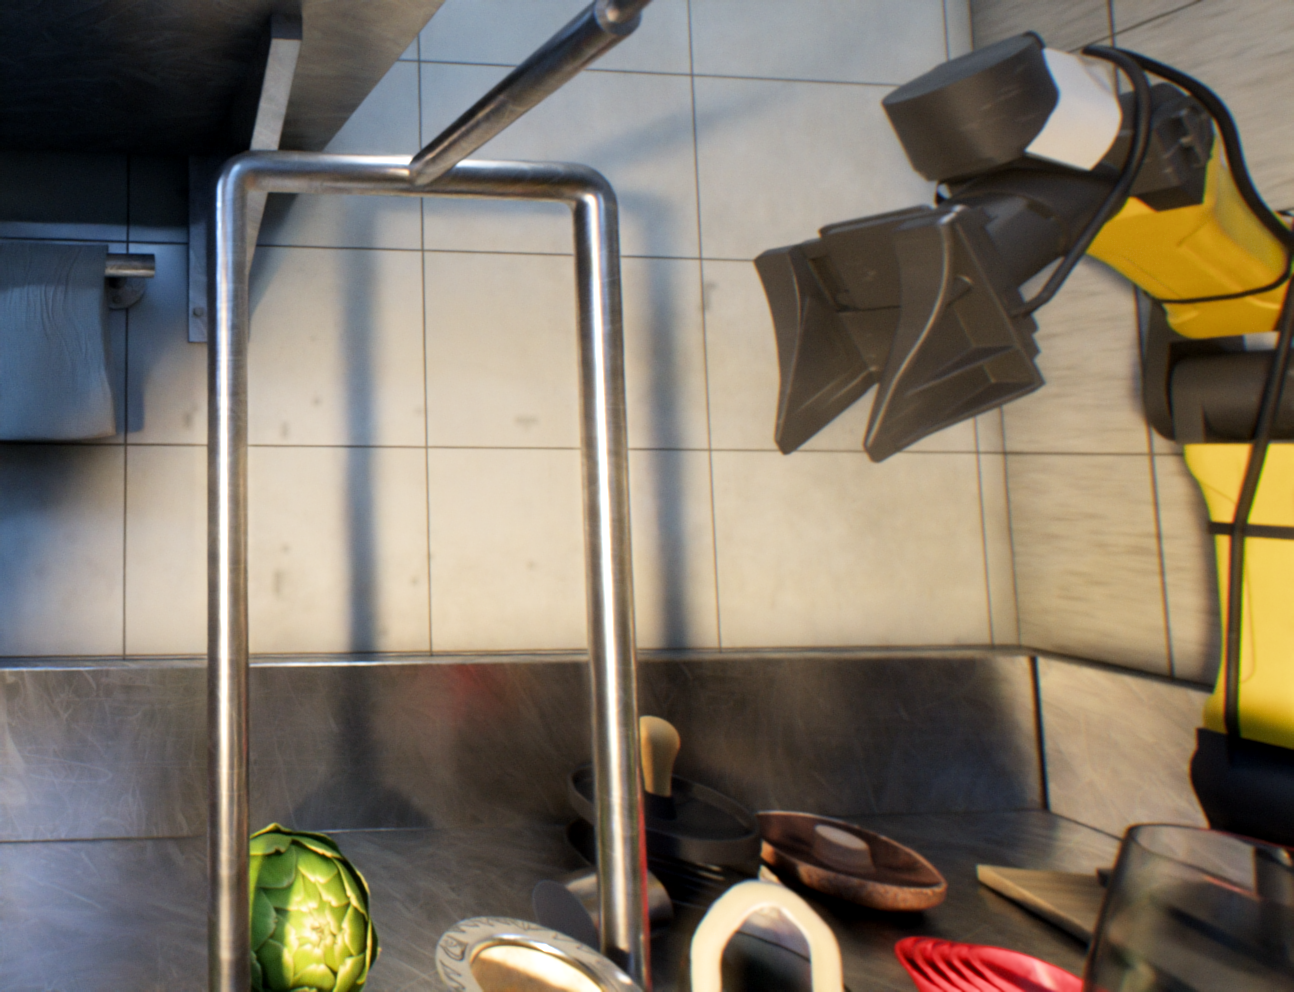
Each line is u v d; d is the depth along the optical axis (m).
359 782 0.624
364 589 0.666
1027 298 0.710
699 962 0.179
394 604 0.667
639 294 0.708
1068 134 0.359
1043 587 0.696
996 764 0.671
